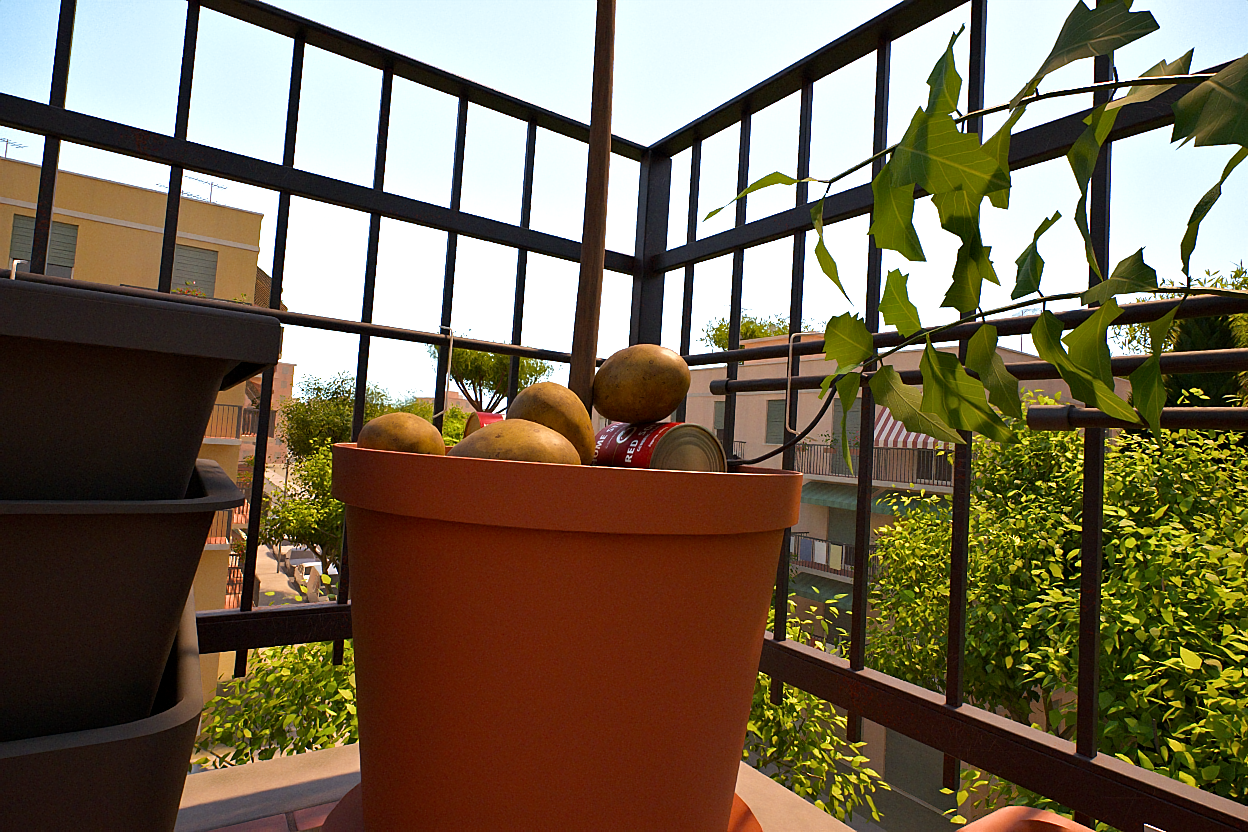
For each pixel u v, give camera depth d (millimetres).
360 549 475
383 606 453
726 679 471
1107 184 570
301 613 830
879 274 756
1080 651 555
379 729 466
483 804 424
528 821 422
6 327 271
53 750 289
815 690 763
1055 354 327
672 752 445
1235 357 448
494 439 418
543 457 412
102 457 310
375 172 894
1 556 285
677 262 1049
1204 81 292
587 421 491
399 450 521
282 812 778
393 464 427
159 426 321
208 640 775
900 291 388
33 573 291
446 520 408
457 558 418
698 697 452
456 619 421
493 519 400
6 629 290
